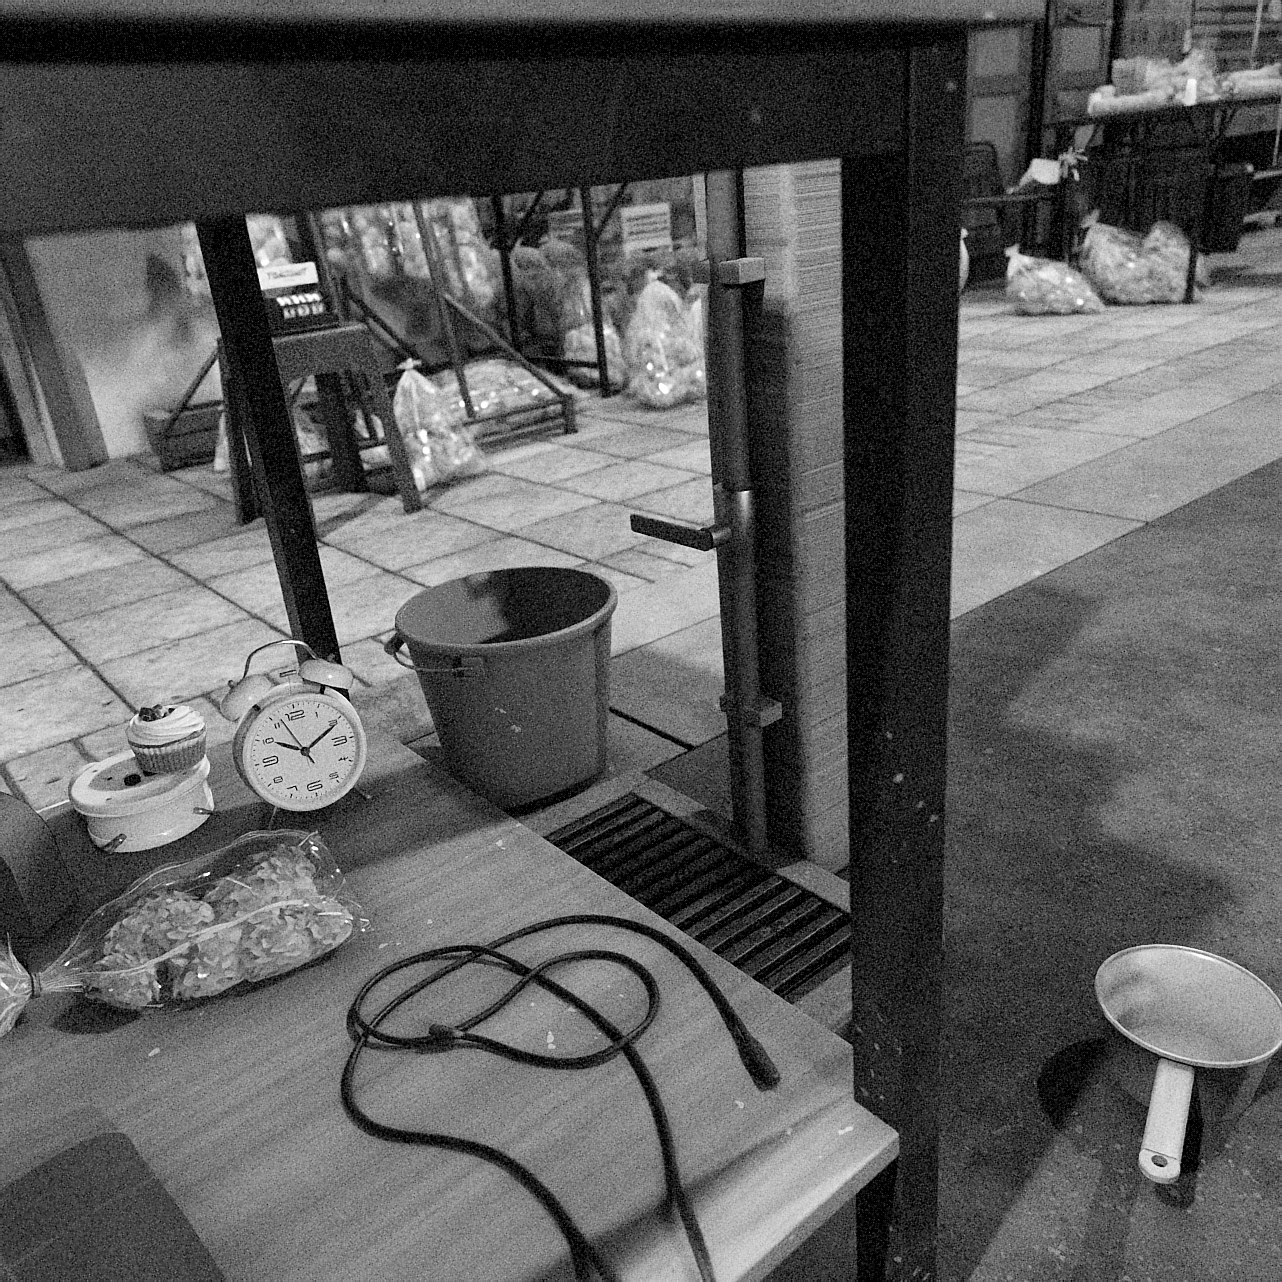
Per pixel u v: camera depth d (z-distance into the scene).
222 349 2.552
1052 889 1.126
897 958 0.577
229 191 0.273
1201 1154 0.826
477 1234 0.588
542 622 1.497
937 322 0.459
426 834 0.957
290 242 3.806
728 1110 0.649
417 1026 0.738
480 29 0.292
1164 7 6.632
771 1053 0.687
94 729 1.701
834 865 1.167
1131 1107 0.870
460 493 2.832
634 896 1.110
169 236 3.561
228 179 0.272
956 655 1.659
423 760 1.083
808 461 0.980
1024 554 2.033
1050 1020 0.961
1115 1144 0.840
